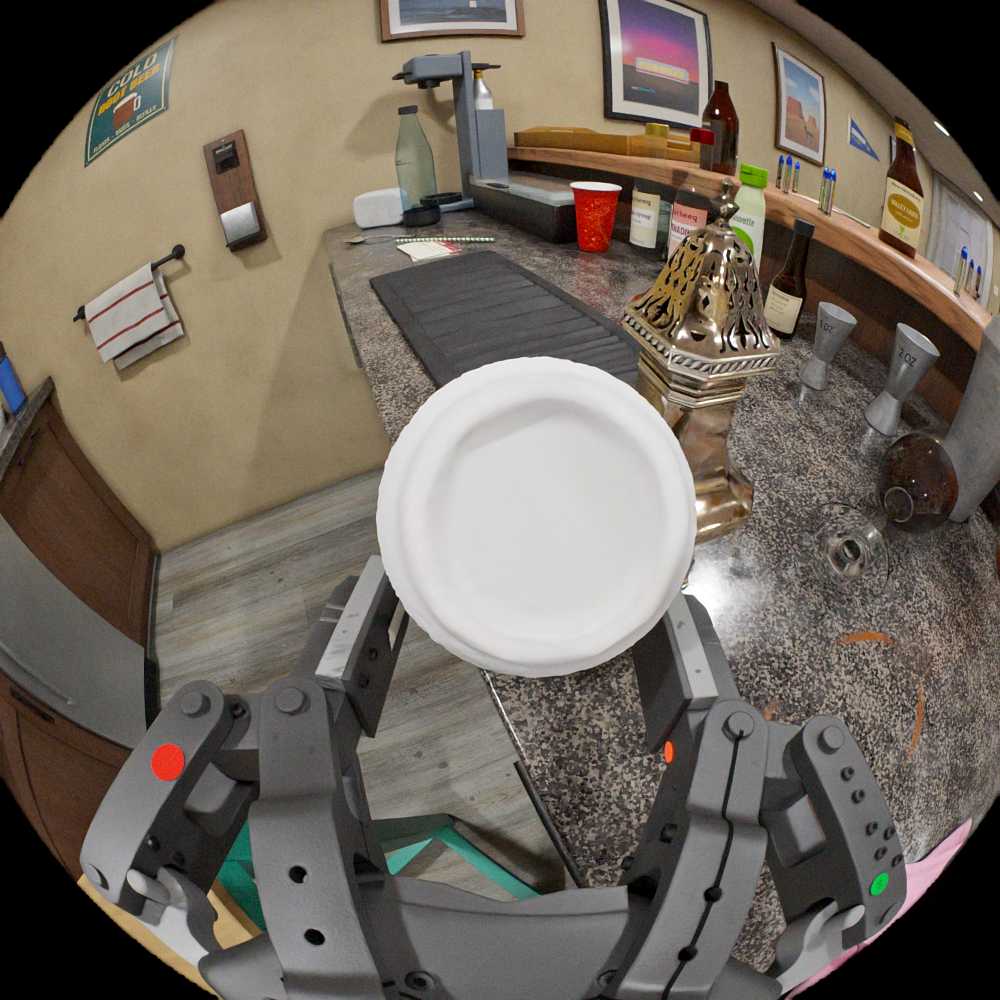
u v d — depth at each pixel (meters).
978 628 0.151
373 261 0.627
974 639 0.147
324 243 0.949
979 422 0.161
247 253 0.863
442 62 0.578
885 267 0.275
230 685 1.031
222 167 0.639
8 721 0.231
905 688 0.148
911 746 0.123
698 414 0.131
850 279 0.374
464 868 0.726
